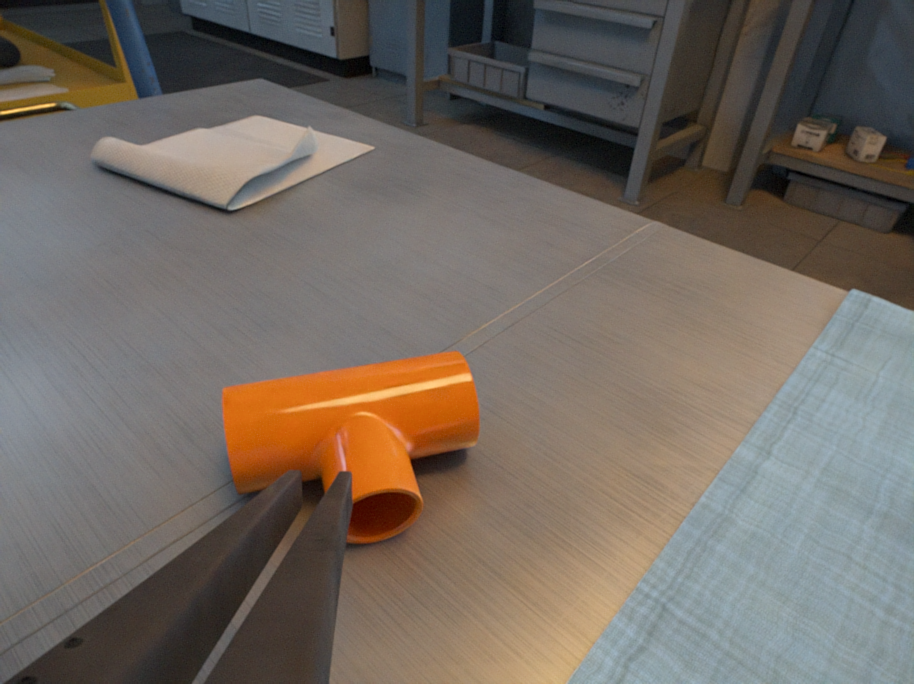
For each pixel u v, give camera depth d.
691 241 0.429
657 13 1.745
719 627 0.198
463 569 0.211
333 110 0.635
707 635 0.195
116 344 0.302
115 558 0.208
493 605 0.201
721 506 0.238
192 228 0.405
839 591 0.211
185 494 0.231
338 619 0.195
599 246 0.415
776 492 0.245
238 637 0.093
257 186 0.462
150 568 0.205
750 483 0.248
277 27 3.295
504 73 2.314
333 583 0.115
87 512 0.222
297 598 0.105
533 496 0.239
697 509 0.236
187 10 3.839
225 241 0.393
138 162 0.454
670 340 0.330
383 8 2.948
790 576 0.214
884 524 0.235
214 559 0.119
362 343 0.313
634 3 1.776
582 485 0.245
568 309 0.349
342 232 0.412
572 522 0.230
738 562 0.218
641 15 1.777
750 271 0.398
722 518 0.233
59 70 1.354
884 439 0.274
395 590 0.204
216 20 3.665
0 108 1.071
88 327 0.312
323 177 0.488
